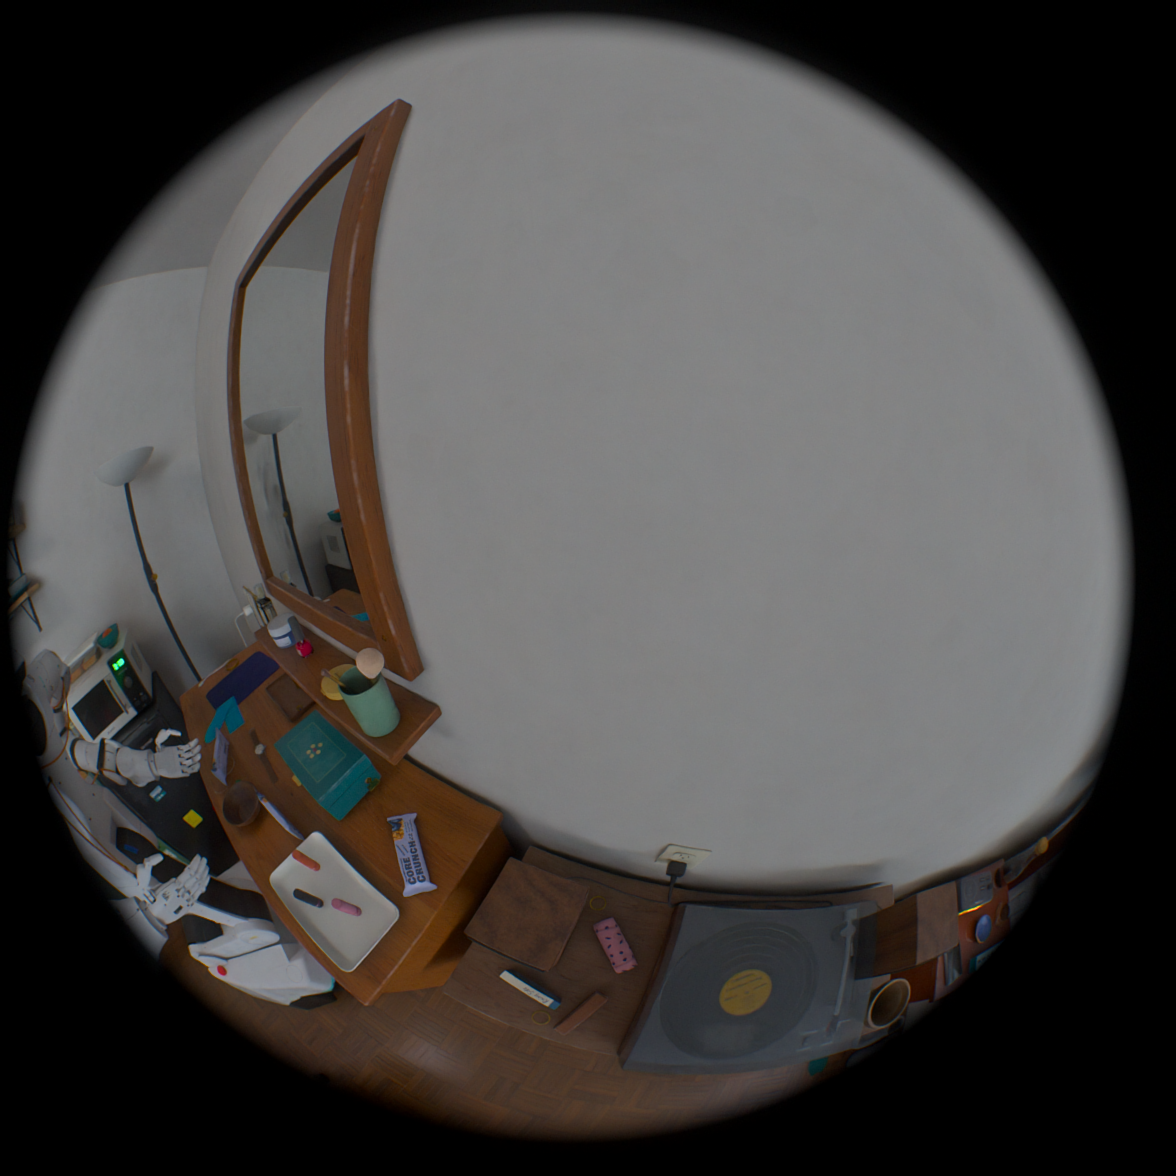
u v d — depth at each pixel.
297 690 0.664
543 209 0.115
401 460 0.240
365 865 0.324
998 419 0.053
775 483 0.149
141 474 0.435
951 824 0.144
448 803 0.475
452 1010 0.309
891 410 0.100
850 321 0.089
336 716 0.342
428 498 0.245
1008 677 0.086
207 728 0.445
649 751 0.273
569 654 0.256
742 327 0.119
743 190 0.070
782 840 0.273
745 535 0.168
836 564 0.150
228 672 0.663
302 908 0.197
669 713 0.244
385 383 0.214
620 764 0.298
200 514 0.803
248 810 0.316
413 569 0.289
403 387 0.209
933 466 0.097
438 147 0.084
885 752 0.173
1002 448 0.058
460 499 0.233
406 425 0.224
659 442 0.166
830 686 0.179
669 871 0.351
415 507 0.255
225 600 0.991
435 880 0.333
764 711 0.209
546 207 0.113
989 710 0.103
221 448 0.488
